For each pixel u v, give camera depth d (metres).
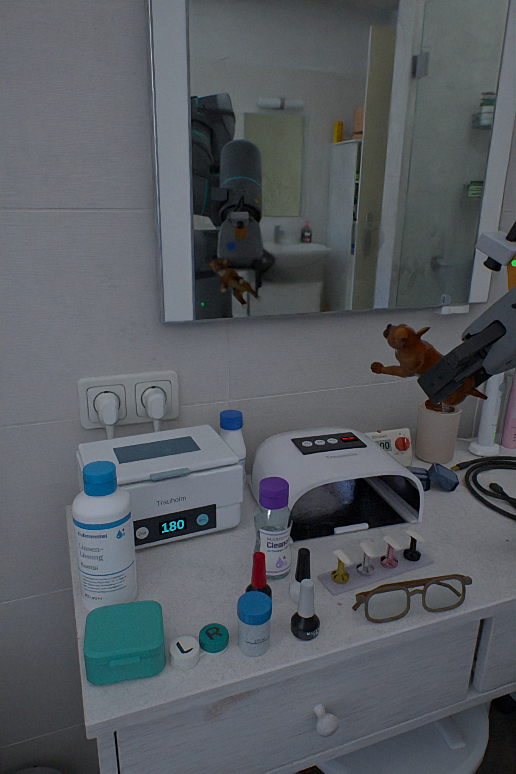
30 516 0.851
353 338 0.958
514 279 0.494
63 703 0.981
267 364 0.914
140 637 0.522
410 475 0.745
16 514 0.842
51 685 0.960
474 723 0.816
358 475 0.720
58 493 0.856
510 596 0.639
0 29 0.651
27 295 0.752
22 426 0.804
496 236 0.503
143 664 0.515
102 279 0.780
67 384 0.808
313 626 0.568
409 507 0.795
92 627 0.533
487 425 0.978
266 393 0.931
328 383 0.968
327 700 0.597
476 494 0.848
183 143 0.733
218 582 0.656
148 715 0.499
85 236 0.754
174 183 0.745
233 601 0.625
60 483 0.852
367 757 0.765
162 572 0.672
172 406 0.867
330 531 0.755
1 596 0.875
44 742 0.993
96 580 0.587
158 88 0.702
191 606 0.617
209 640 0.550
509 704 1.326
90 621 0.540
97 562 0.579
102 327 0.800
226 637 0.554
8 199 0.708
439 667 0.649
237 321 0.872
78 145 0.717
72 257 0.757
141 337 0.825
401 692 0.638
